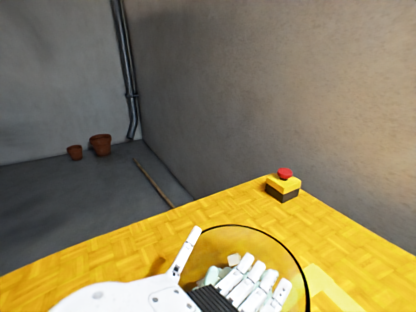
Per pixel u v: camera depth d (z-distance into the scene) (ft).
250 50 3.030
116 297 0.538
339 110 2.187
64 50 7.541
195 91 4.656
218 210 1.985
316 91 2.347
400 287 1.440
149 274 1.445
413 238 1.994
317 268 1.481
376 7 1.849
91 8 7.501
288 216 1.916
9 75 7.240
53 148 8.463
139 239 1.700
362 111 2.019
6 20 6.916
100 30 7.799
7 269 4.536
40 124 7.985
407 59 1.755
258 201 2.095
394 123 1.861
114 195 6.393
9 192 6.613
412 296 1.414
